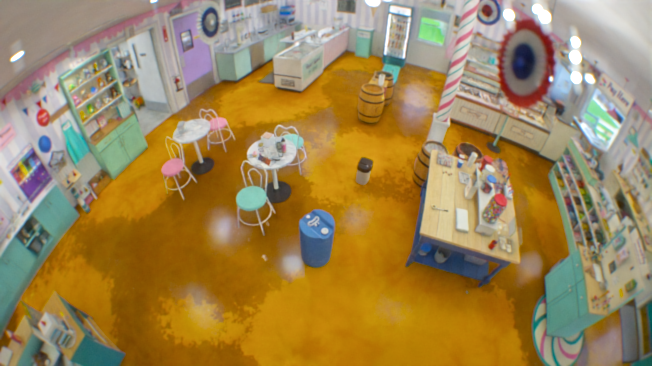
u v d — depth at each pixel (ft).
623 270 4.385
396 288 9.102
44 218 8.097
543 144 14.508
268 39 22.517
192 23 15.780
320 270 9.645
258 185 12.624
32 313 3.866
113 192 11.979
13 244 6.062
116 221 10.631
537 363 6.069
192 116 17.260
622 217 8.910
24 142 6.862
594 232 7.786
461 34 8.554
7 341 4.177
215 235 10.544
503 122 15.232
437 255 8.954
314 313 8.450
